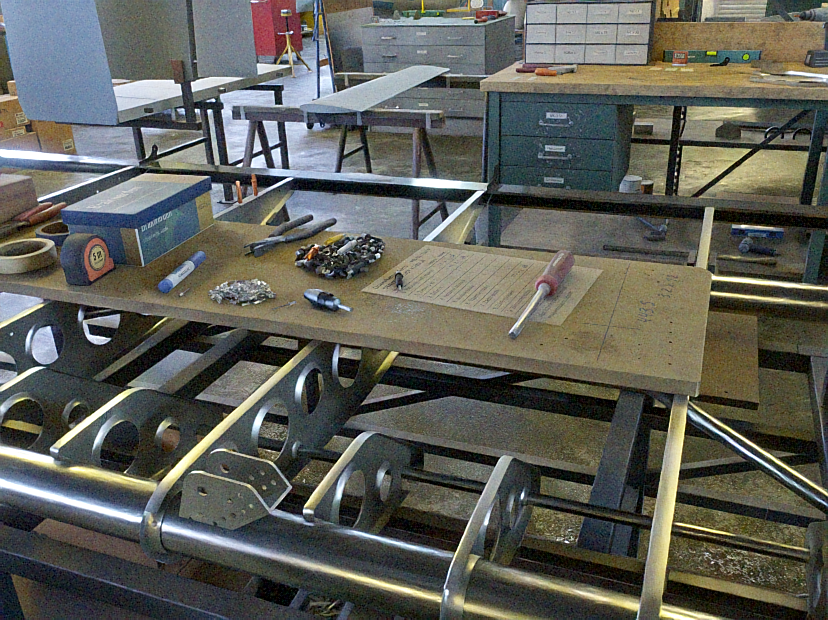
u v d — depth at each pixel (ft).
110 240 4.058
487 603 2.088
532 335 3.186
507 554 2.767
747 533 6.346
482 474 7.188
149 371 9.244
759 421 7.833
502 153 10.540
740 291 3.948
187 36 12.441
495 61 20.488
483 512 2.290
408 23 20.377
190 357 9.539
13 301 11.356
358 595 2.226
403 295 3.600
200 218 4.551
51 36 12.106
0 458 2.735
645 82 9.566
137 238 4.005
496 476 2.440
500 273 3.808
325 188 5.920
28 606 4.436
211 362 4.761
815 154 10.962
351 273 3.808
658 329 3.197
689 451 7.407
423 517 2.901
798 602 2.465
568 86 9.758
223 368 4.873
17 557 3.250
